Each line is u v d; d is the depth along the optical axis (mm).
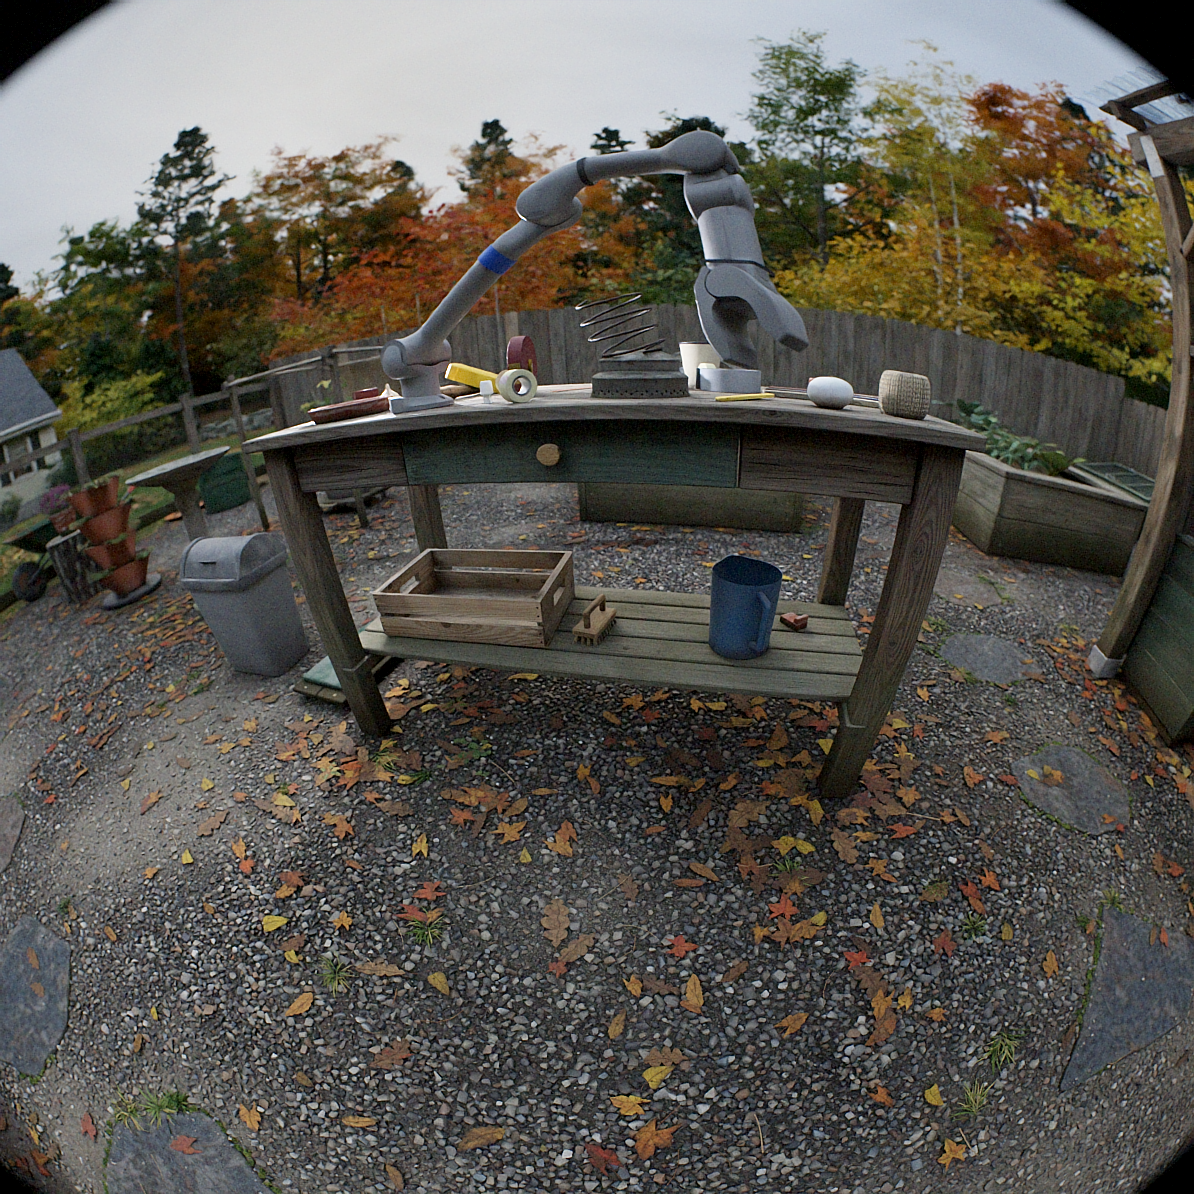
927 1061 428
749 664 1007
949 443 521
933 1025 483
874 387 3752
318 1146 340
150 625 1854
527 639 1081
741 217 407
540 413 640
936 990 539
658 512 2482
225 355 26669
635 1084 494
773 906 758
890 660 756
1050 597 1702
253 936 689
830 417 551
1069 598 1690
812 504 2780
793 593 1802
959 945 607
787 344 445
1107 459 3215
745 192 390
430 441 742
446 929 756
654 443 670
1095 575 1890
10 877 606
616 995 642
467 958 707
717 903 787
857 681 848
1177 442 710
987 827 820
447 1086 487
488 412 653
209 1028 489
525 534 2477
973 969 554
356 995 621
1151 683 958
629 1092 482
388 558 2296
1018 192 8660
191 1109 319
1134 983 350
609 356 664
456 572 1344
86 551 1911
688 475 685
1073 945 506
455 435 727
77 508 1790
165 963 583
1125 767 839
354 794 1042
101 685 1420
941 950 605
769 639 1085
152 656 1607
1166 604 906
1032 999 449
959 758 1015
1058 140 4763
